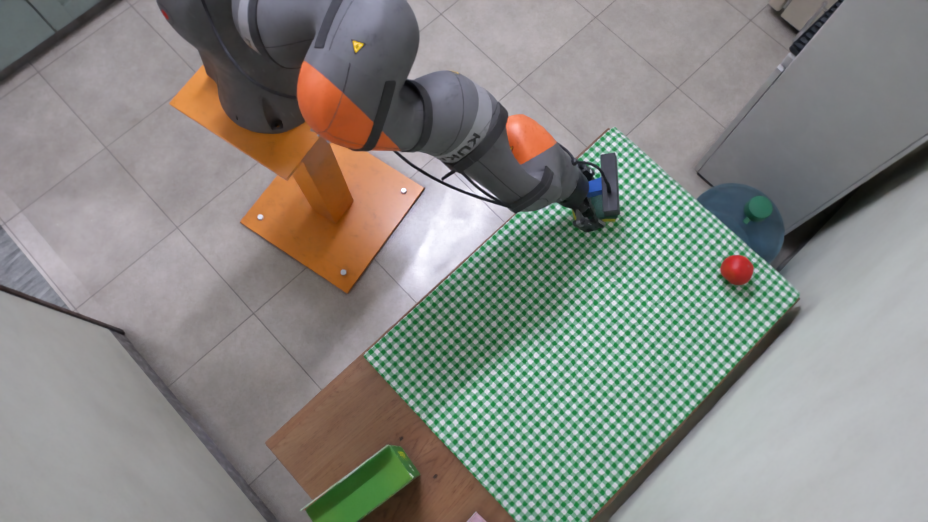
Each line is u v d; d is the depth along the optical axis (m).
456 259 2.196
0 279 2.169
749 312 1.394
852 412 0.812
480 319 1.387
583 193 1.321
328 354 2.108
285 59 1.018
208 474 1.773
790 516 0.723
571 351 1.369
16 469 1.050
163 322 2.134
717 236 1.434
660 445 1.323
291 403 2.066
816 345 1.150
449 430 1.325
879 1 1.360
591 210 1.373
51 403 1.326
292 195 2.241
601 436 1.324
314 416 1.334
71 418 1.348
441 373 1.355
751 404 1.174
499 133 1.063
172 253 2.197
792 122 1.775
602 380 1.353
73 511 1.093
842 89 1.579
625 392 1.347
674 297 1.402
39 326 1.584
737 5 2.470
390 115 0.951
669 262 1.423
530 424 1.329
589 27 2.441
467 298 1.399
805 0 2.290
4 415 1.144
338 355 2.108
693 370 1.359
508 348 1.371
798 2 2.317
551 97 2.362
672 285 1.409
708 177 2.245
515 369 1.359
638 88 2.374
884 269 1.195
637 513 1.194
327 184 1.967
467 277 1.412
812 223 2.238
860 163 1.696
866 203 1.852
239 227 2.223
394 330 1.380
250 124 1.460
